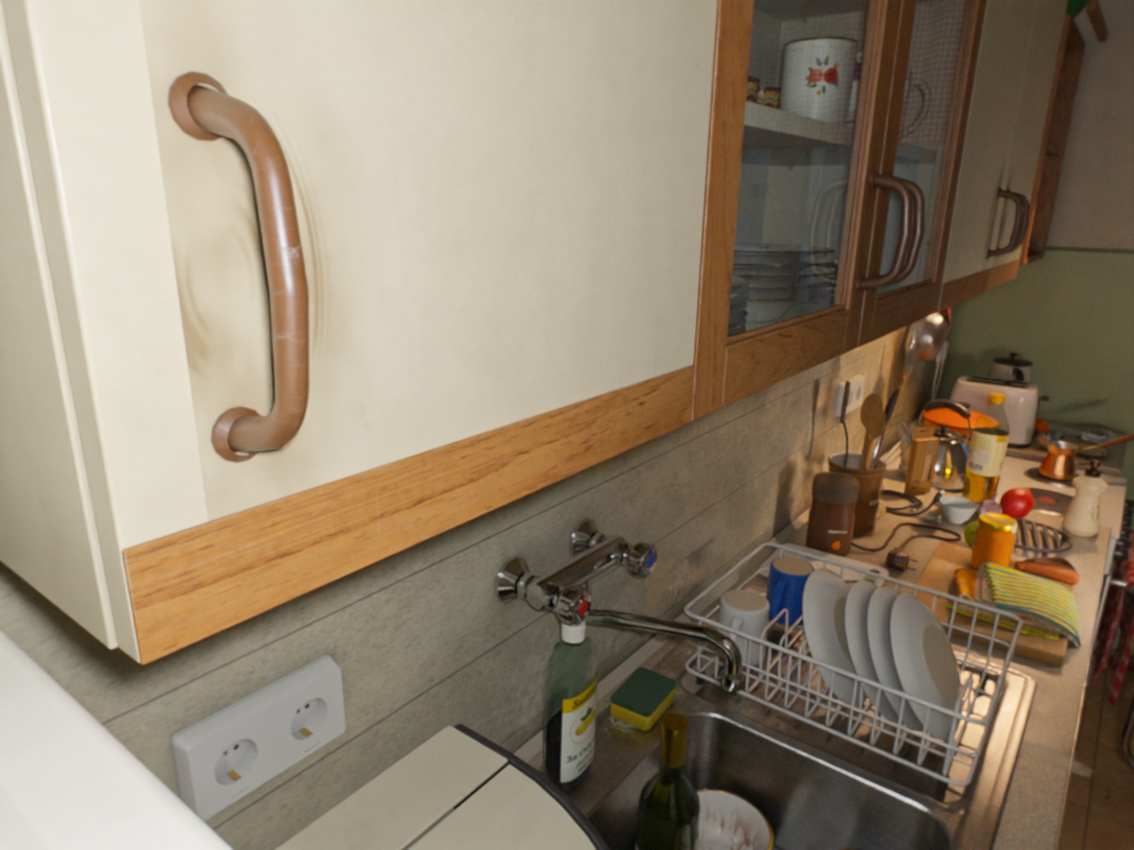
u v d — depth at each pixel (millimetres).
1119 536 1884
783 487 1664
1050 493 2014
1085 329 2562
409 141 310
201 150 245
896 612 1030
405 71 302
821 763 1012
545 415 417
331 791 757
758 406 1460
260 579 292
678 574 1314
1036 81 1491
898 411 2396
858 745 1053
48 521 282
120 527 247
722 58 499
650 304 486
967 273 1302
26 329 251
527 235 379
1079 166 2474
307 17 265
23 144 223
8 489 304
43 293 235
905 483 1971
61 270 227
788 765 1042
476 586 879
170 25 231
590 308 434
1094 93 2409
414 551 787
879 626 1024
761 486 1555
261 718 648
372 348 315
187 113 235
